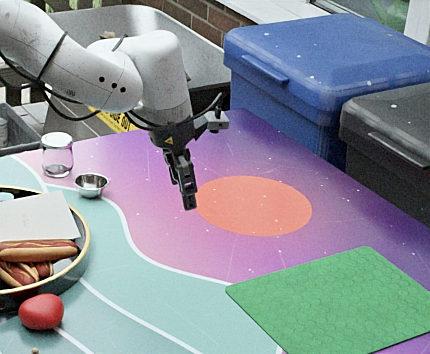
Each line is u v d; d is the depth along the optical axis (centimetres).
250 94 262.0
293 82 240.1
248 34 259.7
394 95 229.1
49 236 178.3
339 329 166.5
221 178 212.9
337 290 177.1
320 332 165.3
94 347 157.2
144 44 141.9
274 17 340.4
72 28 383.3
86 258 175.5
